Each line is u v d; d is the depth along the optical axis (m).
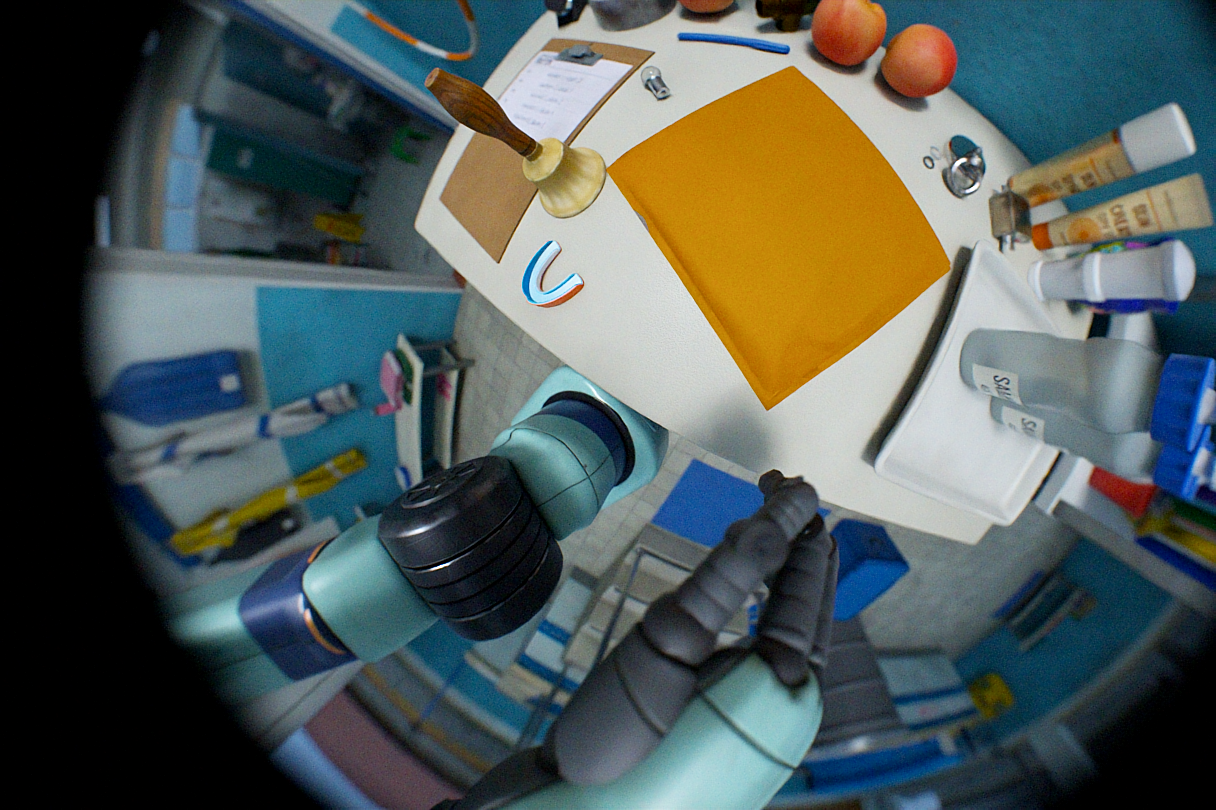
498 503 0.114
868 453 0.190
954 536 0.172
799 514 0.059
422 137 1.252
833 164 0.174
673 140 0.191
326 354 0.484
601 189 0.210
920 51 0.105
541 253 0.214
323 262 1.067
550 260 0.216
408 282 0.883
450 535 0.077
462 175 0.236
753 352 0.192
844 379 0.191
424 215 0.254
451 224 0.243
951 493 0.156
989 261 0.146
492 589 0.078
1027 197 0.129
